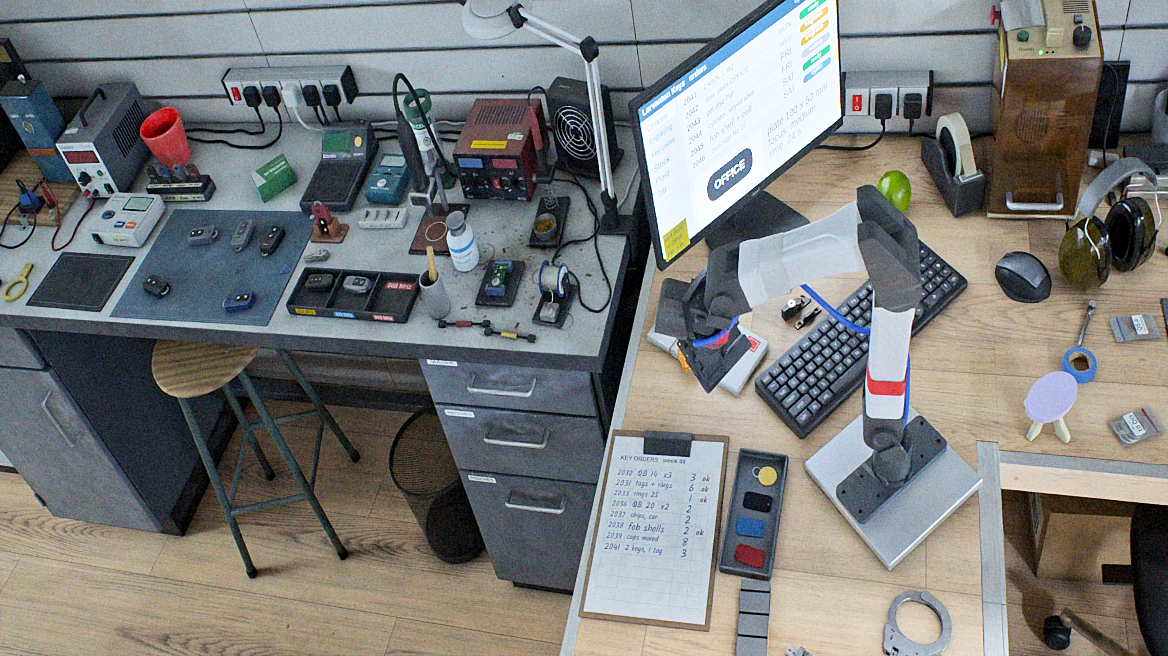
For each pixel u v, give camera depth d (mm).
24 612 2900
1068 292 1754
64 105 2708
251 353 2383
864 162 2061
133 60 2535
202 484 3019
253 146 2478
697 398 1783
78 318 2220
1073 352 1658
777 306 1874
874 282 1298
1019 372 1676
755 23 1737
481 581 2645
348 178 2277
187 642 2721
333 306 2063
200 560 2881
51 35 2554
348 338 2004
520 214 2122
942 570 1494
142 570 2903
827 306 1433
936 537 1528
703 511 1635
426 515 2545
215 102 2551
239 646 2679
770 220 1995
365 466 2965
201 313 2139
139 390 2731
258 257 2215
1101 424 1585
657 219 1785
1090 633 2125
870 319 1782
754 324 1860
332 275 2100
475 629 2563
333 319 2045
